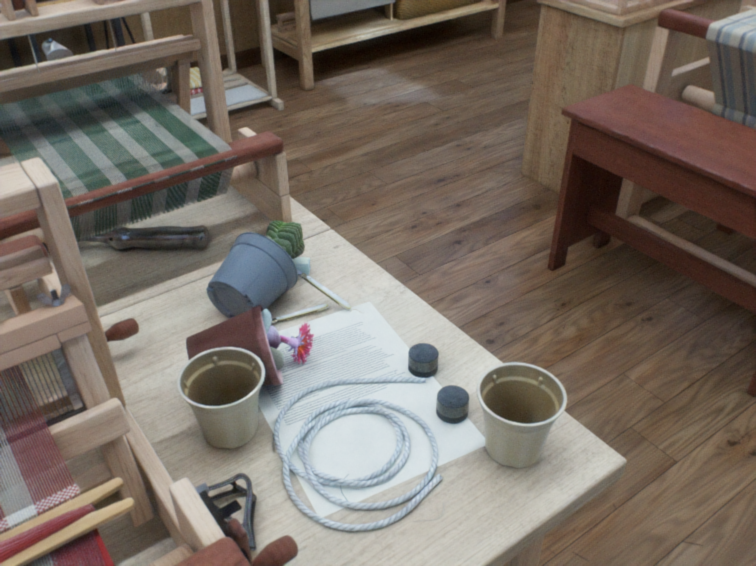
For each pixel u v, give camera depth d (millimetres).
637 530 1550
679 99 2288
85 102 1107
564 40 2436
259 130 3194
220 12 3610
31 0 967
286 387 892
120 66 1085
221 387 843
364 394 881
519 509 747
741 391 1880
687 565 1483
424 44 4101
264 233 1177
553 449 810
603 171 2210
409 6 3778
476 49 4026
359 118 3288
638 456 1711
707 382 1908
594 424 1793
